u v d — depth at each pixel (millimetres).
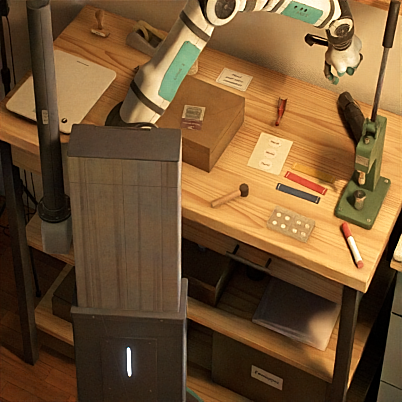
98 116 3134
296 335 3150
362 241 2801
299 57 3255
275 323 3180
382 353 3578
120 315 2589
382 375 3066
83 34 3412
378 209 2861
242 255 2921
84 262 2520
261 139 3073
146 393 2743
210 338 3601
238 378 3405
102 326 2616
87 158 2343
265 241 2801
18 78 3909
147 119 2498
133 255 2499
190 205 2884
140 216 2429
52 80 2317
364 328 3189
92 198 2407
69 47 3364
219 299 3255
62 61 3265
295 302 3237
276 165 2998
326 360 3104
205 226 2933
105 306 2599
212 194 2915
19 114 3117
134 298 2578
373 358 3553
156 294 2566
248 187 2904
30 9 2208
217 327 3189
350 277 2720
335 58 2799
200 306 3238
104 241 2479
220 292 3247
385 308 3488
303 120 3136
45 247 2538
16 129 3089
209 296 3220
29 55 3819
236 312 3224
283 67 3304
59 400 3599
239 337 3164
